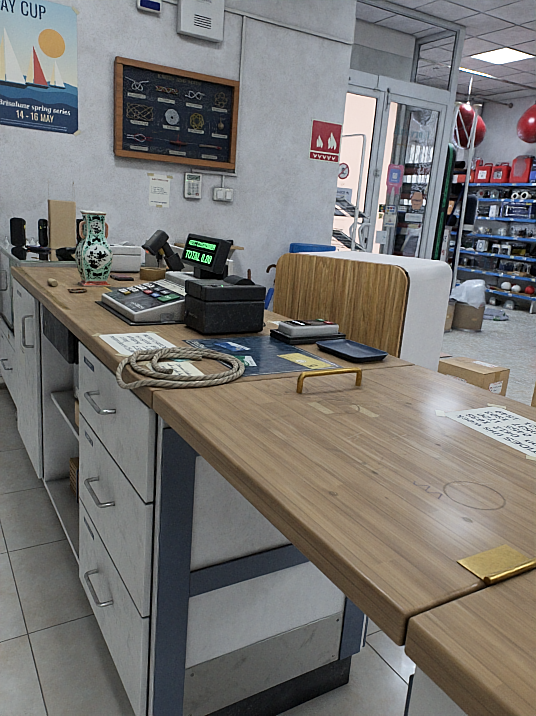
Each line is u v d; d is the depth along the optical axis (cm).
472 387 126.4
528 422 106.3
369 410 106.2
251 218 437.1
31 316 222.2
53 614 179.0
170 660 126.1
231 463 81.0
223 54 395.1
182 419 95.9
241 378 119.9
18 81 338.2
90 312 175.4
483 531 67.5
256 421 96.4
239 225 433.5
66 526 204.7
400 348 210.6
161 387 110.2
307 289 223.5
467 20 619.9
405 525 67.4
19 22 331.4
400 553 61.7
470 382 289.0
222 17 381.2
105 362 135.3
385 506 71.4
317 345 149.8
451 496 75.4
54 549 211.2
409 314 210.3
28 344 236.3
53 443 232.9
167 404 101.8
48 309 192.6
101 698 150.8
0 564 200.8
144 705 129.6
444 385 126.3
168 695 128.4
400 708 154.8
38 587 190.6
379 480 78.3
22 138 346.7
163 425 111.5
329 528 65.5
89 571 154.1
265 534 132.0
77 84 354.3
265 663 142.3
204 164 400.8
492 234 977.7
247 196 430.8
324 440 90.6
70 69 350.4
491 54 734.1
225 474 82.9
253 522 129.3
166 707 128.9
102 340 142.6
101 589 153.3
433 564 60.2
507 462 87.7
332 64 439.2
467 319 694.8
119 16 356.9
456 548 63.5
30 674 156.7
